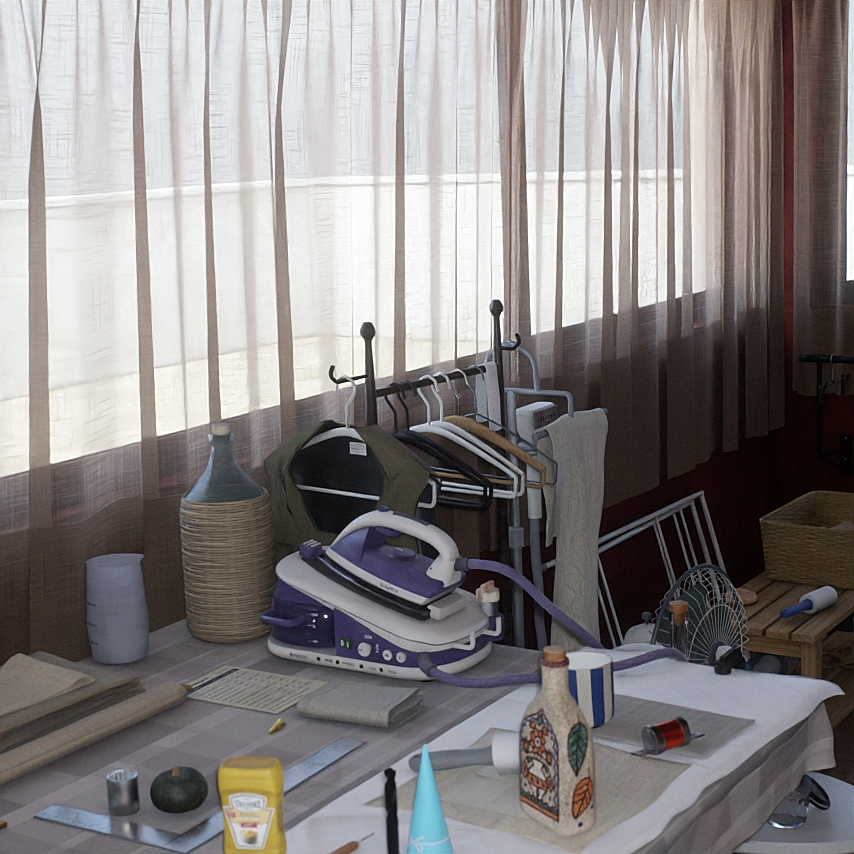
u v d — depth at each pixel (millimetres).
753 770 2185
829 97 5315
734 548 5492
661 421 4807
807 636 4032
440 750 2205
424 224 3578
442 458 3044
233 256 3049
